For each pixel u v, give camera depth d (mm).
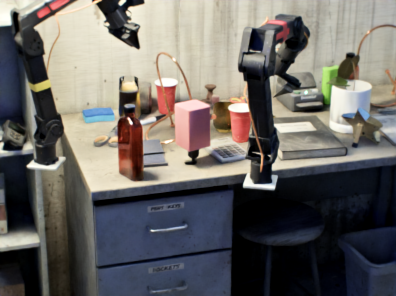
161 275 2542
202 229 2525
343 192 3335
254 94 2247
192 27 2948
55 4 2339
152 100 3006
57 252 3120
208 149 2603
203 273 2584
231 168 2501
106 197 2367
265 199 2987
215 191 2495
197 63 3004
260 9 2998
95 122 2852
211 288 2613
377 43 3188
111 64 2912
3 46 2772
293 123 2768
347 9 3098
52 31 2810
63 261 3141
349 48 3161
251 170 2377
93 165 2514
